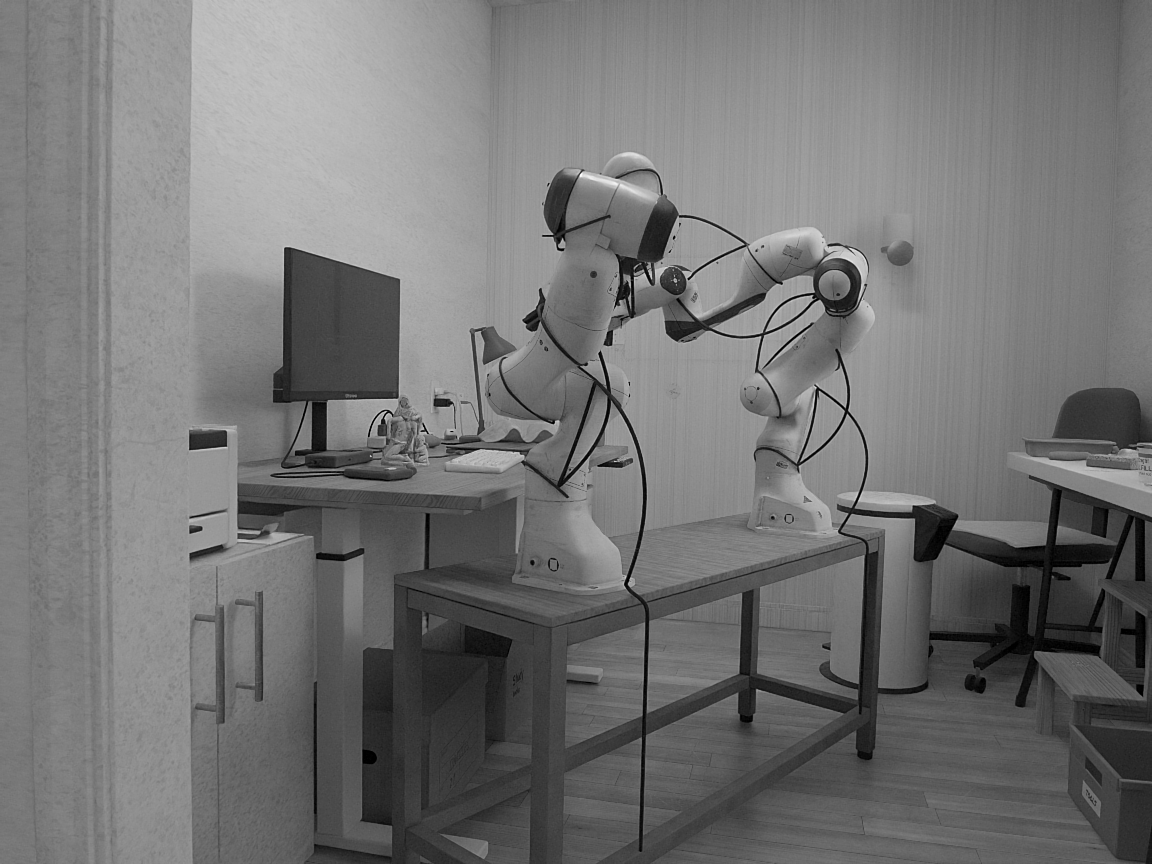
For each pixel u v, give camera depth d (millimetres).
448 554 3074
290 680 1448
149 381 777
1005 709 2549
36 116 717
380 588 2767
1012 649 2828
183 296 817
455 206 3272
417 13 2878
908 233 3101
